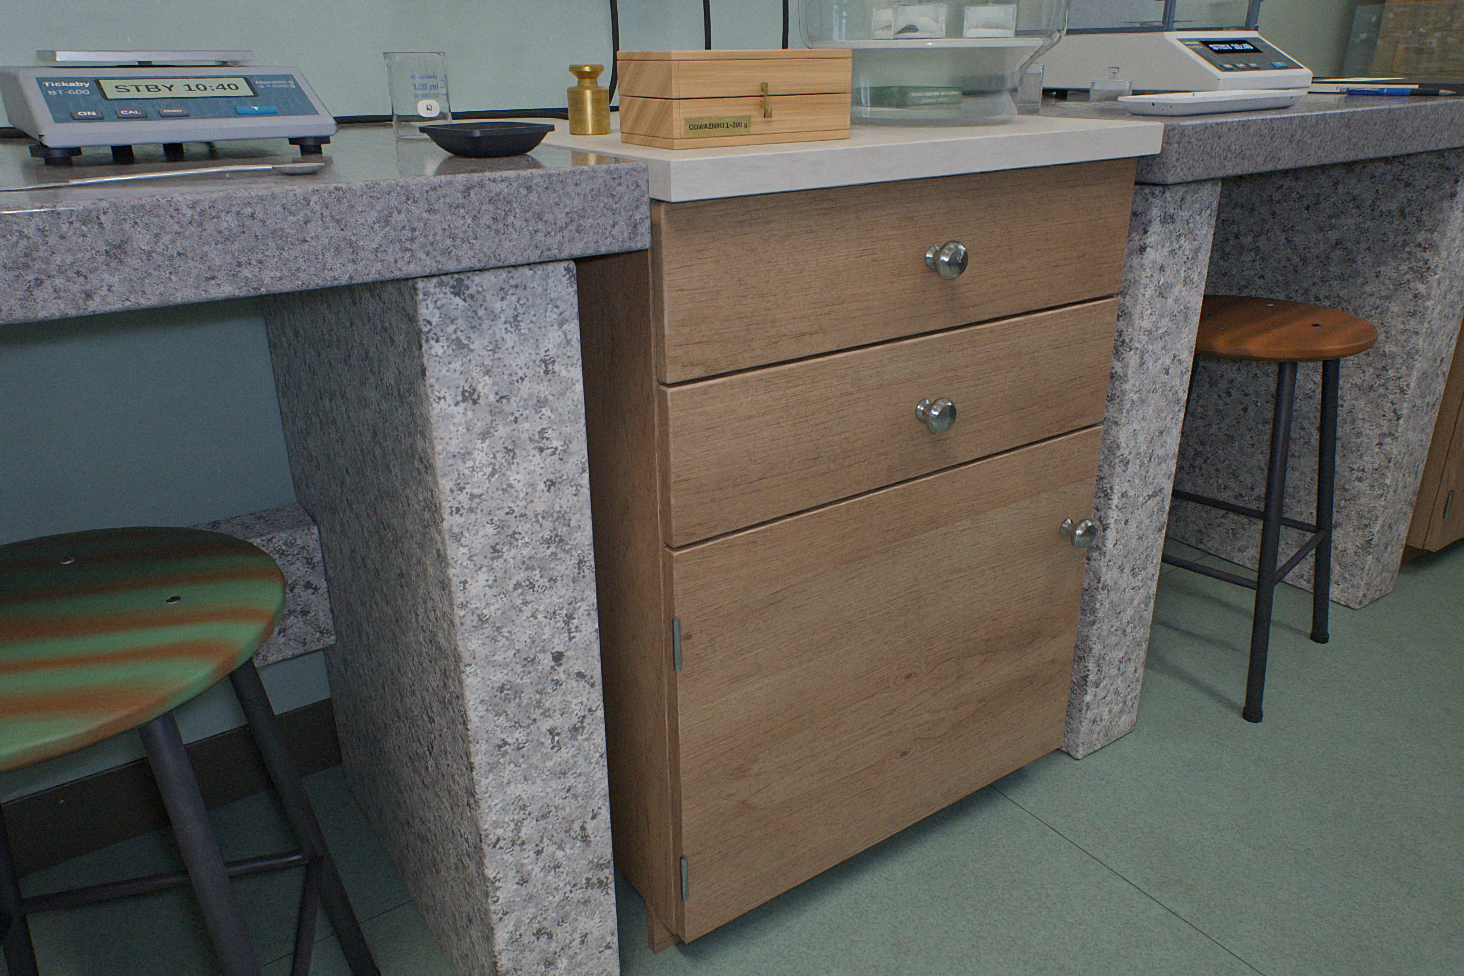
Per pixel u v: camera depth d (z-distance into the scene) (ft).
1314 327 4.679
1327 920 3.780
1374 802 4.362
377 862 4.082
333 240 2.083
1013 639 3.952
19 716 2.020
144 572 2.572
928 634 3.654
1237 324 4.745
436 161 2.450
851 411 3.123
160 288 1.940
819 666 3.386
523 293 2.483
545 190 2.298
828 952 3.656
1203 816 4.286
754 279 2.778
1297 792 4.421
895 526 3.388
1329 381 4.989
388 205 2.122
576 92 3.129
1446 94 4.664
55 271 1.842
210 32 3.564
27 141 3.034
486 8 4.042
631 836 3.591
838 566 3.294
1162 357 4.038
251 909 3.868
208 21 3.551
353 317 2.809
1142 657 4.648
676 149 2.682
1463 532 6.184
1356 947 3.668
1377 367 5.448
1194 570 4.947
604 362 2.977
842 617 3.377
